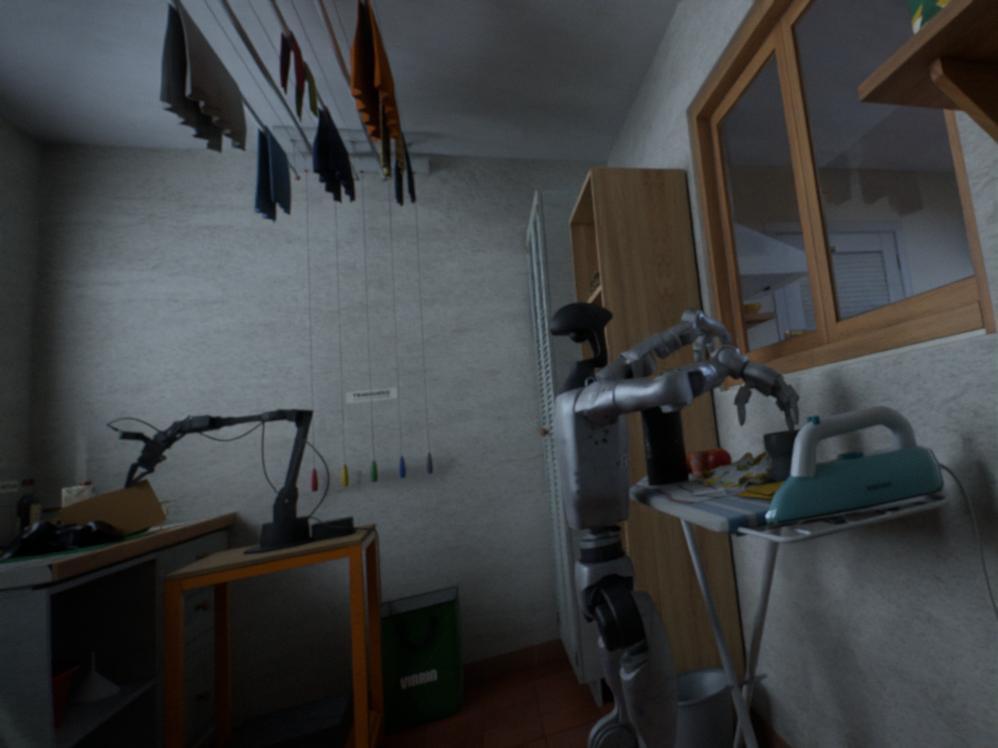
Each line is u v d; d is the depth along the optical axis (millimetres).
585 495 1303
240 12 2022
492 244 3250
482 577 2950
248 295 2786
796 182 1720
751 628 2023
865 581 1389
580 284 2657
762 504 1062
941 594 1156
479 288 3185
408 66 2435
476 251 3212
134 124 2556
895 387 1248
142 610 1994
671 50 2407
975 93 825
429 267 3108
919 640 1224
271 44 2105
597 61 2593
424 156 3194
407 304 3037
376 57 1753
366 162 3028
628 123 3088
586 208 2525
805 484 934
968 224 1067
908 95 910
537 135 3161
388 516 2844
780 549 1784
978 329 1064
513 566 3012
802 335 1743
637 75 2744
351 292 2950
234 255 2792
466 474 3004
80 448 2472
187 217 2749
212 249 2764
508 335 3199
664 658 1246
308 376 2820
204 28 2071
